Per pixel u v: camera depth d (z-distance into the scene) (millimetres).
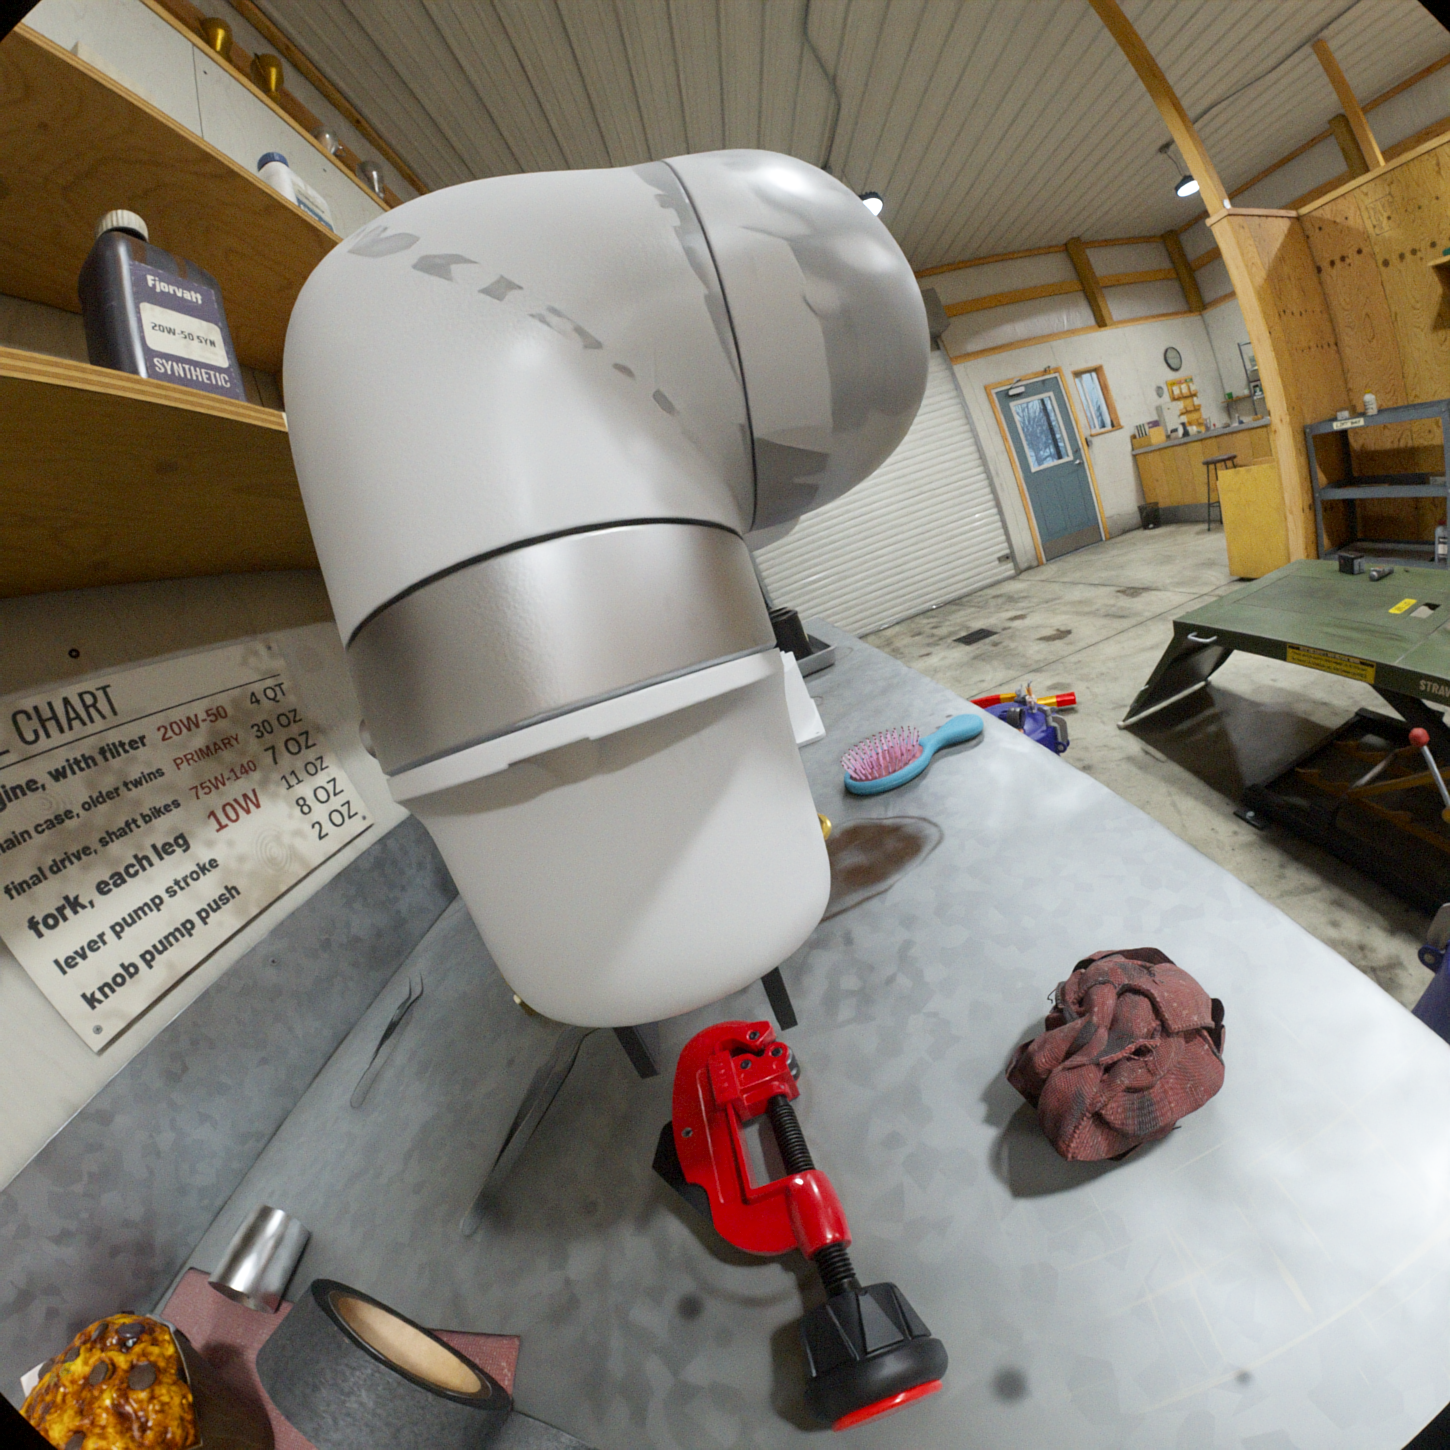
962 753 322
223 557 268
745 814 70
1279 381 1213
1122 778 1277
